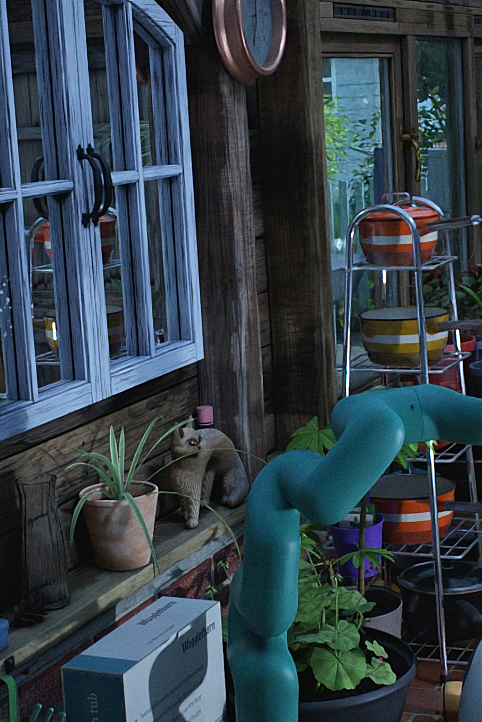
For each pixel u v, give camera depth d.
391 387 3.036
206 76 2.909
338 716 2.466
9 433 2.343
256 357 3.051
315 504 2.145
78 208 2.518
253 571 2.223
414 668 2.578
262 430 3.085
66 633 2.362
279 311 3.342
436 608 2.934
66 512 2.587
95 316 2.575
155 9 2.752
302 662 2.559
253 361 3.038
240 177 2.967
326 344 3.333
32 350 2.403
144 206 2.733
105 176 2.535
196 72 2.916
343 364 2.956
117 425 2.745
